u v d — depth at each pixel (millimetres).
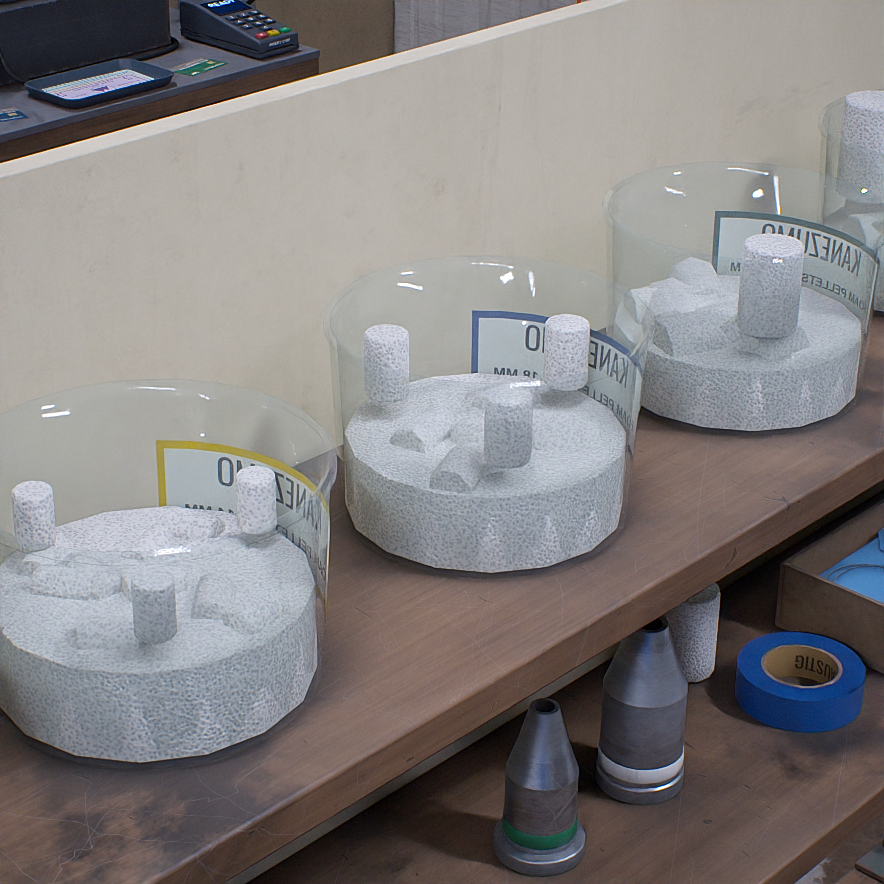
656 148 976
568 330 805
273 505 707
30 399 738
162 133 744
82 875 611
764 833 957
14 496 689
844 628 1090
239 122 771
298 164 801
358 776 670
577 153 932
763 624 1125
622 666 955
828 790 988
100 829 632
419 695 700
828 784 992
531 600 758
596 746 1019
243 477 702
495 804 975
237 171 778
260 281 806
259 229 796
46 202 715
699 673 1068
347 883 921
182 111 3033
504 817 934
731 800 980
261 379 824
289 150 795
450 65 848
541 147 911
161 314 772
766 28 1013
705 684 1070
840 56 1073
